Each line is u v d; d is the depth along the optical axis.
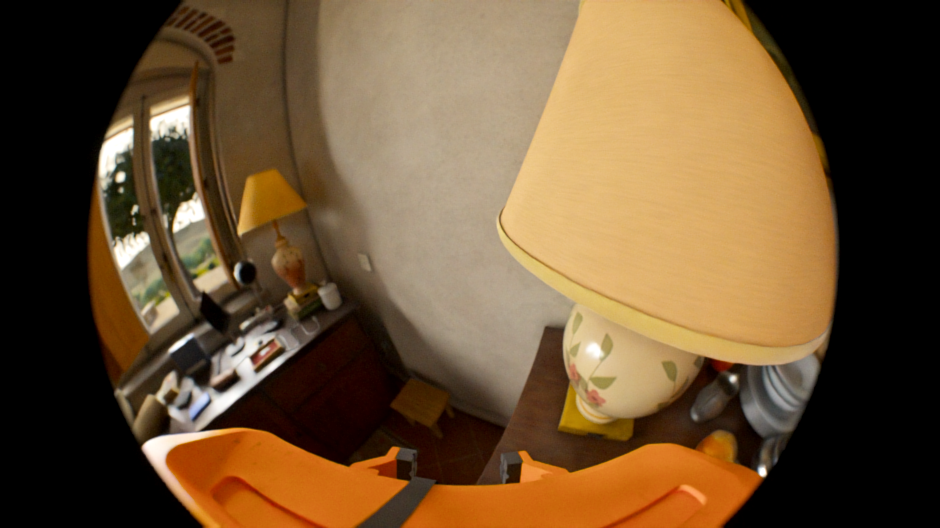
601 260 0.083
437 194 0.602
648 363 0.151
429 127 0.520
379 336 1.286
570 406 0.320
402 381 1.463
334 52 0.536
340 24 0.460
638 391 0.148
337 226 0.974
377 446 0.954
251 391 0.437
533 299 0.591
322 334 0.749
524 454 0.084
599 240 0.085
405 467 0.074
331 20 0.463
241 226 0.579
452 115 0.476
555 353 0.483
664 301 0.058
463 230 0.611
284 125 0.868
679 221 0.055
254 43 0.471
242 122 0.634
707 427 0.149
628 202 0.074
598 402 0.191
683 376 0.126
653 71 0.055
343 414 0.821
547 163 0.126
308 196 1.040
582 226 0.094
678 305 0.053
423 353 1.070
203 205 0.521
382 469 0.066
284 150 0.913
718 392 0.147
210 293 0.675
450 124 0.490
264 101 0.705
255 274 0.678
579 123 0.100
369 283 1.029
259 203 0.598
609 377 0.175
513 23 0.299
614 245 0.079
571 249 0.098
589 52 0.089
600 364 0.188
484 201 0.541
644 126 0.065
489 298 0.671
